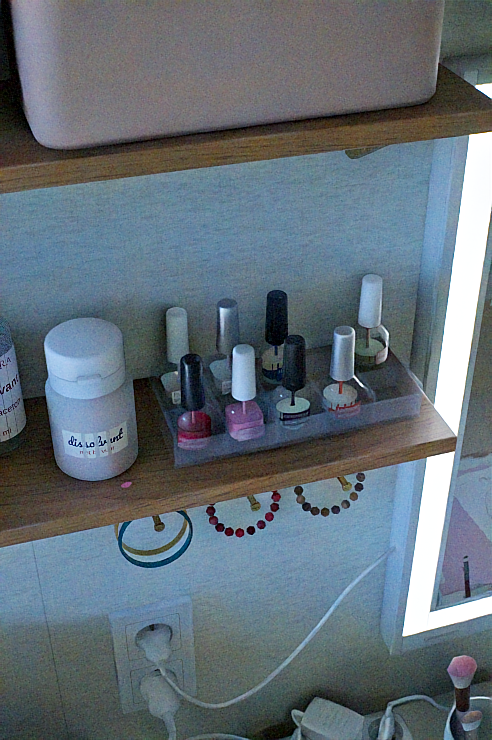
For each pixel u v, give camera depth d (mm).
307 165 751
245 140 560
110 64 520
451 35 726
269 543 971
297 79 560
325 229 788
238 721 1121
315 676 1117
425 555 996
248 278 792
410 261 831
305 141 571
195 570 961
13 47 565
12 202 697
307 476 723
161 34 520
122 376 679
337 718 1073
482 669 1214
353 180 770
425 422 762
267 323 744
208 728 1111
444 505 962
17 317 749
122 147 548
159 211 735
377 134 583
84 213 718
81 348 657
